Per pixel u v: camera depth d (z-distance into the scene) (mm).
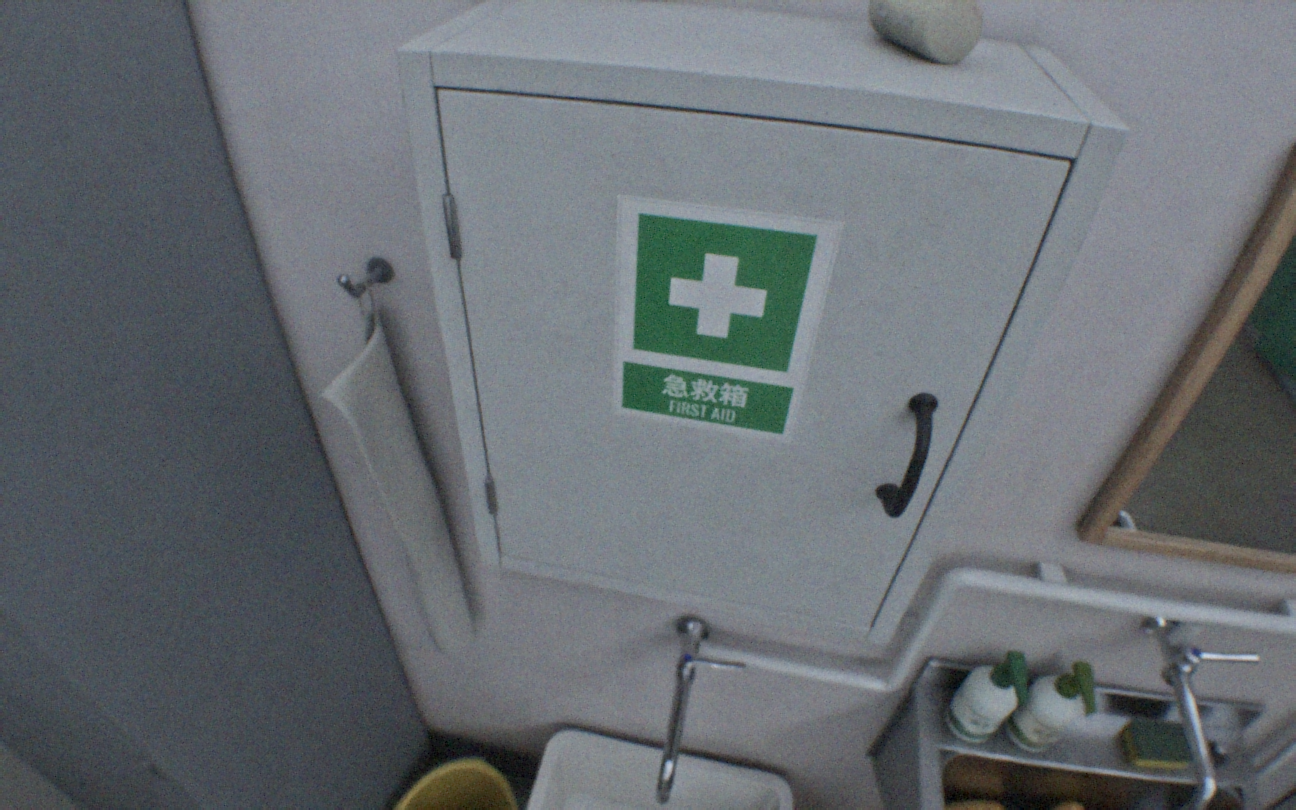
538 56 433
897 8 460
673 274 508
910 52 477
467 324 586
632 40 469
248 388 860
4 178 505
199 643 830
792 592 711
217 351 795
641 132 449
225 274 786
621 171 468
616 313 541
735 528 668
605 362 575
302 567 1041
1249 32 479
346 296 859
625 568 746
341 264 829
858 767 1340
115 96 594
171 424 740
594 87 437
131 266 652
